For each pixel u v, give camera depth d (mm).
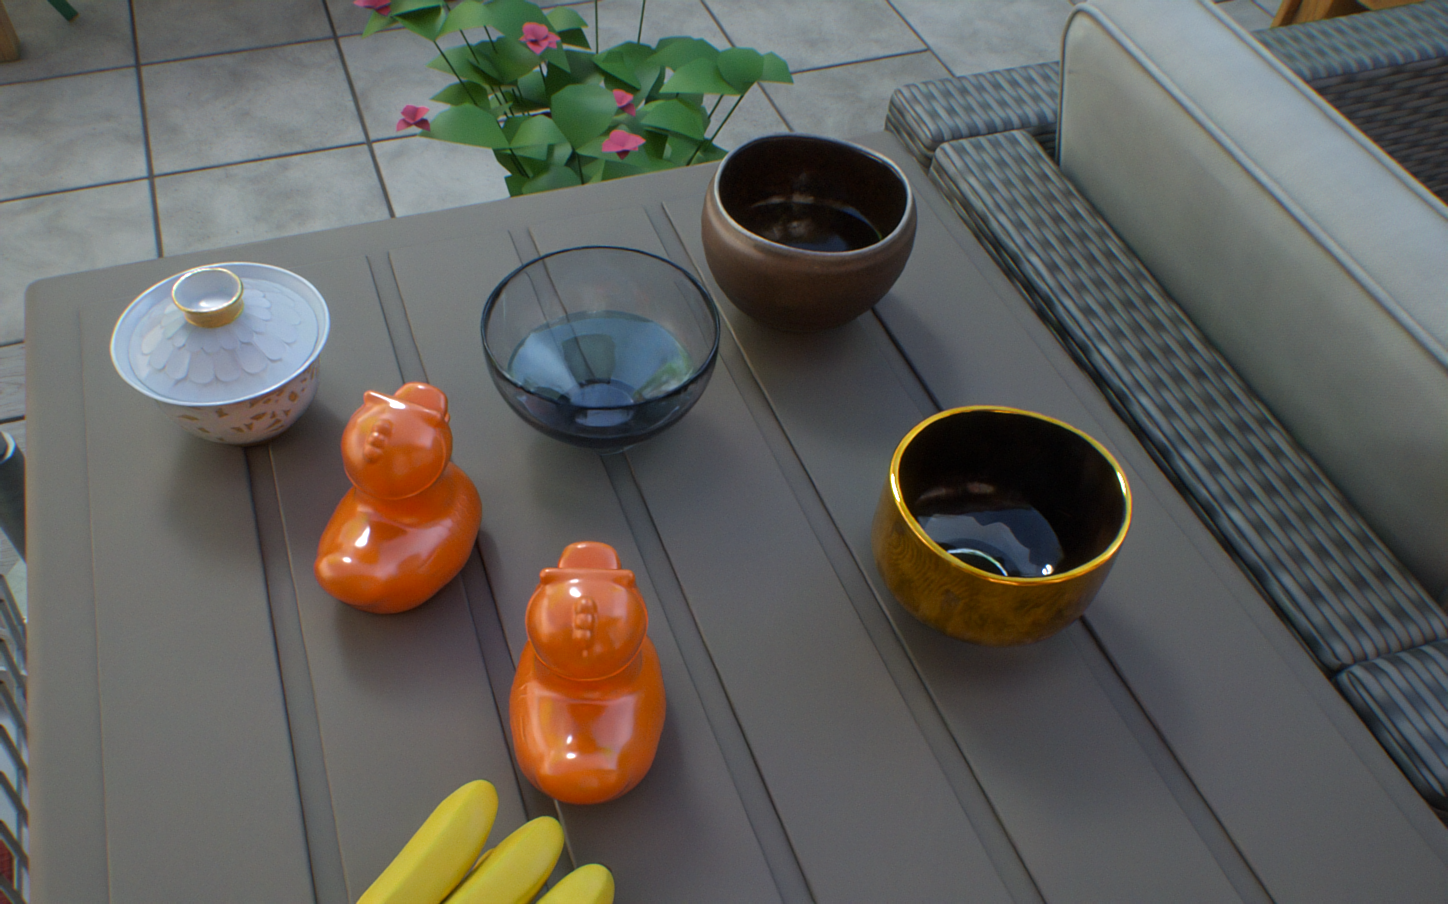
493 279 697
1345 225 631
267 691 519
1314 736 520
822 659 537
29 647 537
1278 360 702
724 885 470
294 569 561
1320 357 660
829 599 558
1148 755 515
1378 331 611
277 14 1963
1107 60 771
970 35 1982
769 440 626
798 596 559
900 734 514
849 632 547
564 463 608
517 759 477
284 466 601
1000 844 487
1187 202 734
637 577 563
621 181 765
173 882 465
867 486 603
